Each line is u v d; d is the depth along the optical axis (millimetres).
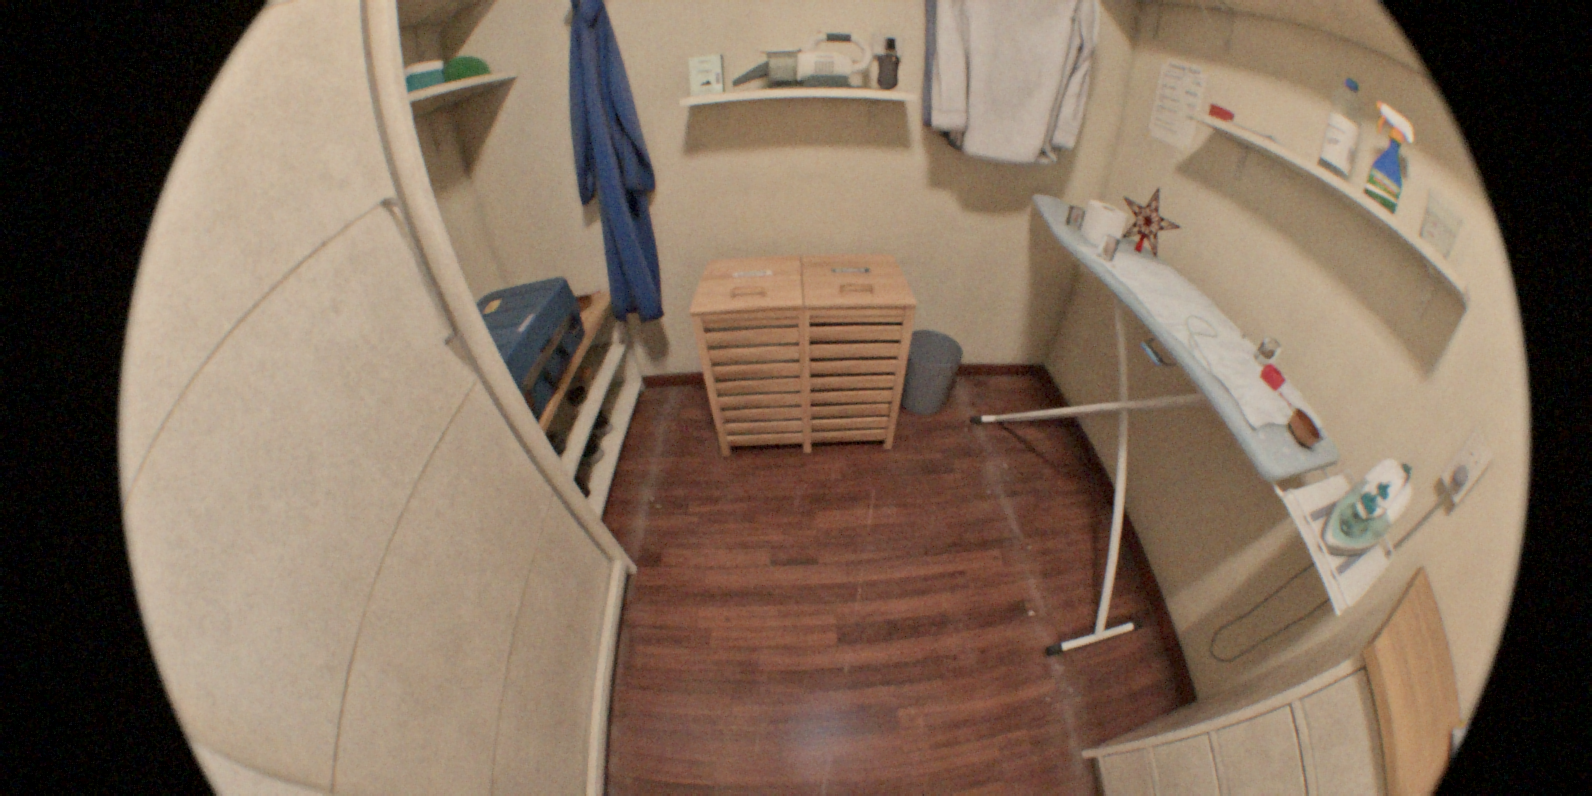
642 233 1266
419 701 345
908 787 821
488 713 488
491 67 730
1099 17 626
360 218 279
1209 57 519
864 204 1299
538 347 943
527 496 749
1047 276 1513
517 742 536
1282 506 632
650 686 987
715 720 939
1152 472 1163
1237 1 284
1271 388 526
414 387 439
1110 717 882
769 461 1536
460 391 551
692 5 757
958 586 1210
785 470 1509
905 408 1728
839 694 1000
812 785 830
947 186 1252
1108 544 1281
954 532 1340
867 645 1094
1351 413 424
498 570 620
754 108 1033
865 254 1341
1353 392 414
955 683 1010
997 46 759
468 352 566
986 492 1446
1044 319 1671
